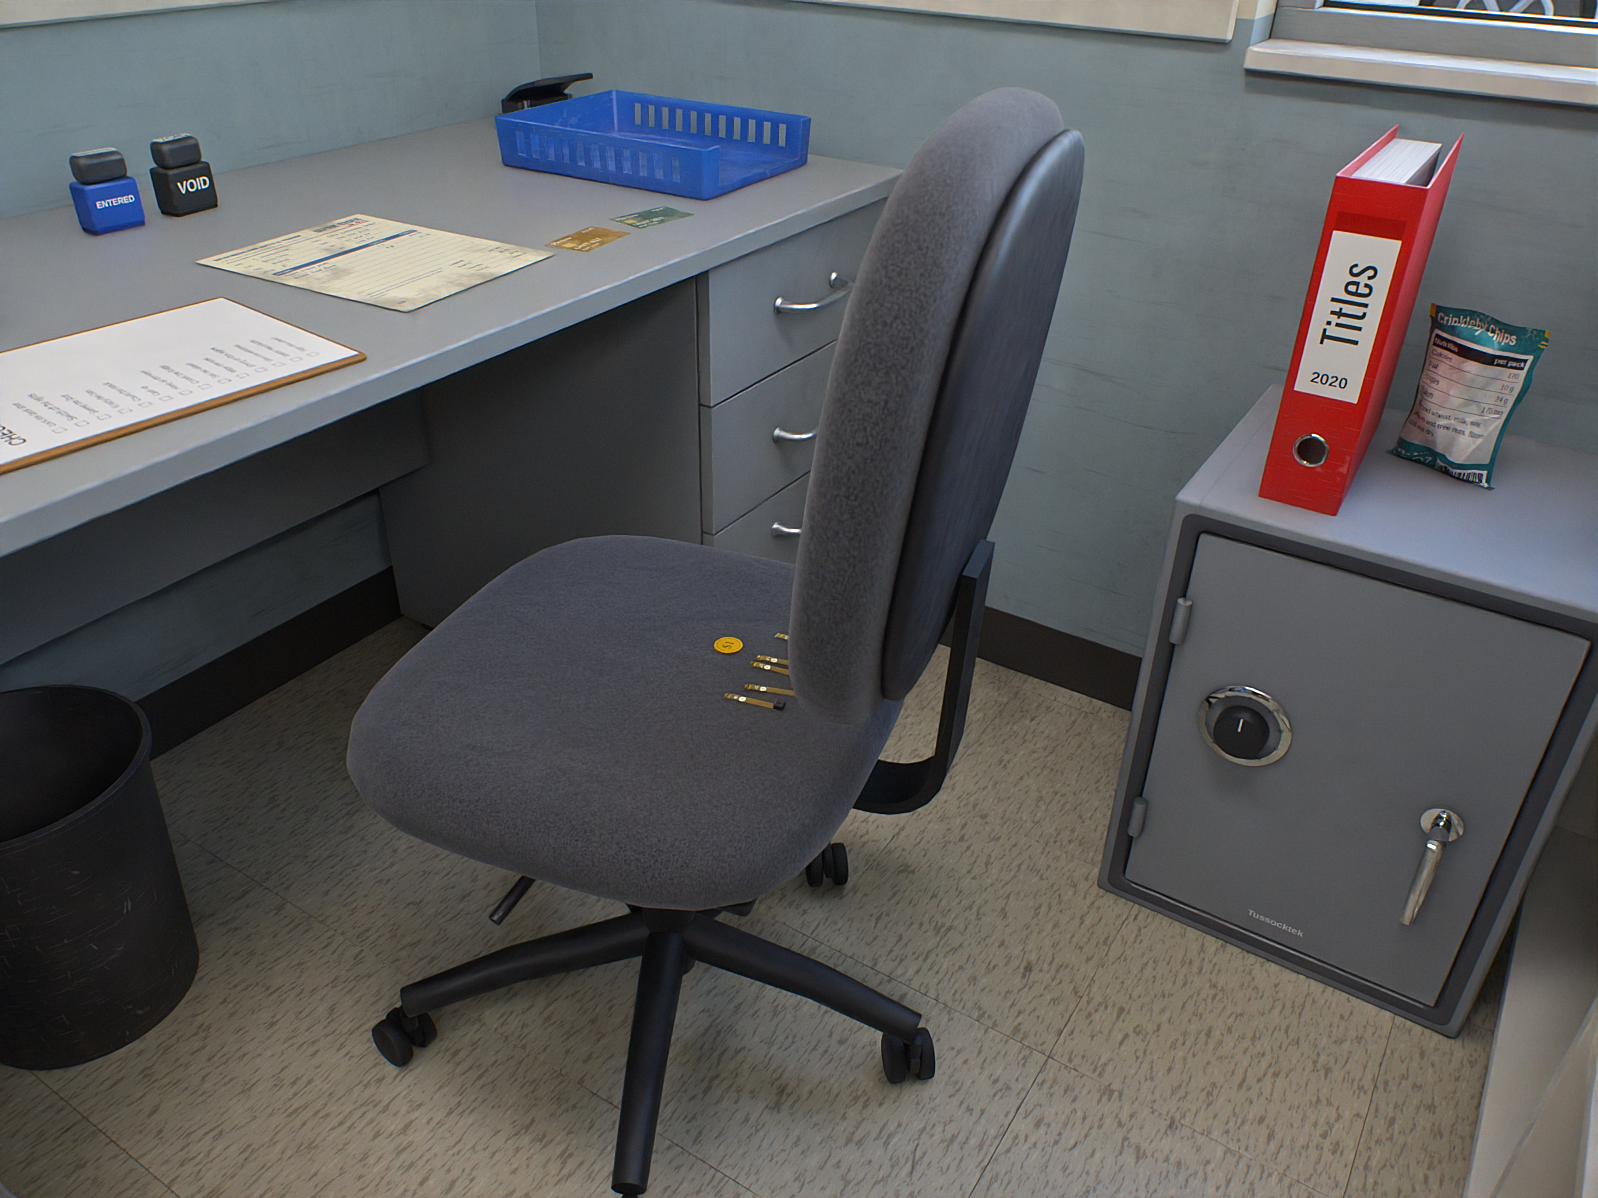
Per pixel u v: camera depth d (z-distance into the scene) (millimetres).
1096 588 1801
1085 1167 1221
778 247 1459
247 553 1749
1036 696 1890
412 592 1950
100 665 1609
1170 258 1535
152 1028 1334
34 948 1197
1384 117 1343
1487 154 1307
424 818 983
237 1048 1318
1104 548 1765
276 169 1560
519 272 1221
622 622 1190
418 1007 1255
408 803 987
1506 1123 1182
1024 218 719
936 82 1600
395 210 1407
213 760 1720
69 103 1371
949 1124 1258
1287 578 1232
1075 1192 1198
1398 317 1184
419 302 1134
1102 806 1678
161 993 1331
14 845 1123
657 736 1040
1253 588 1256
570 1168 1208
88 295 1135
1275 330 1504
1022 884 1549
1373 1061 1334
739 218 1409
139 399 923
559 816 954
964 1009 1382
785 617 1201
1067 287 1624
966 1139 1244
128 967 1277
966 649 971
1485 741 1194
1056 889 1543
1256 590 1255
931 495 733
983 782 1715
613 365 1497
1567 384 1360
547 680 1106
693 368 1429
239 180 1509
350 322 1088
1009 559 1862
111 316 1089
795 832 959
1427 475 1310
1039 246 793
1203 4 1380
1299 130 1394
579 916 1488
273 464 1548
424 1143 1228
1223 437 1598
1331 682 1255
